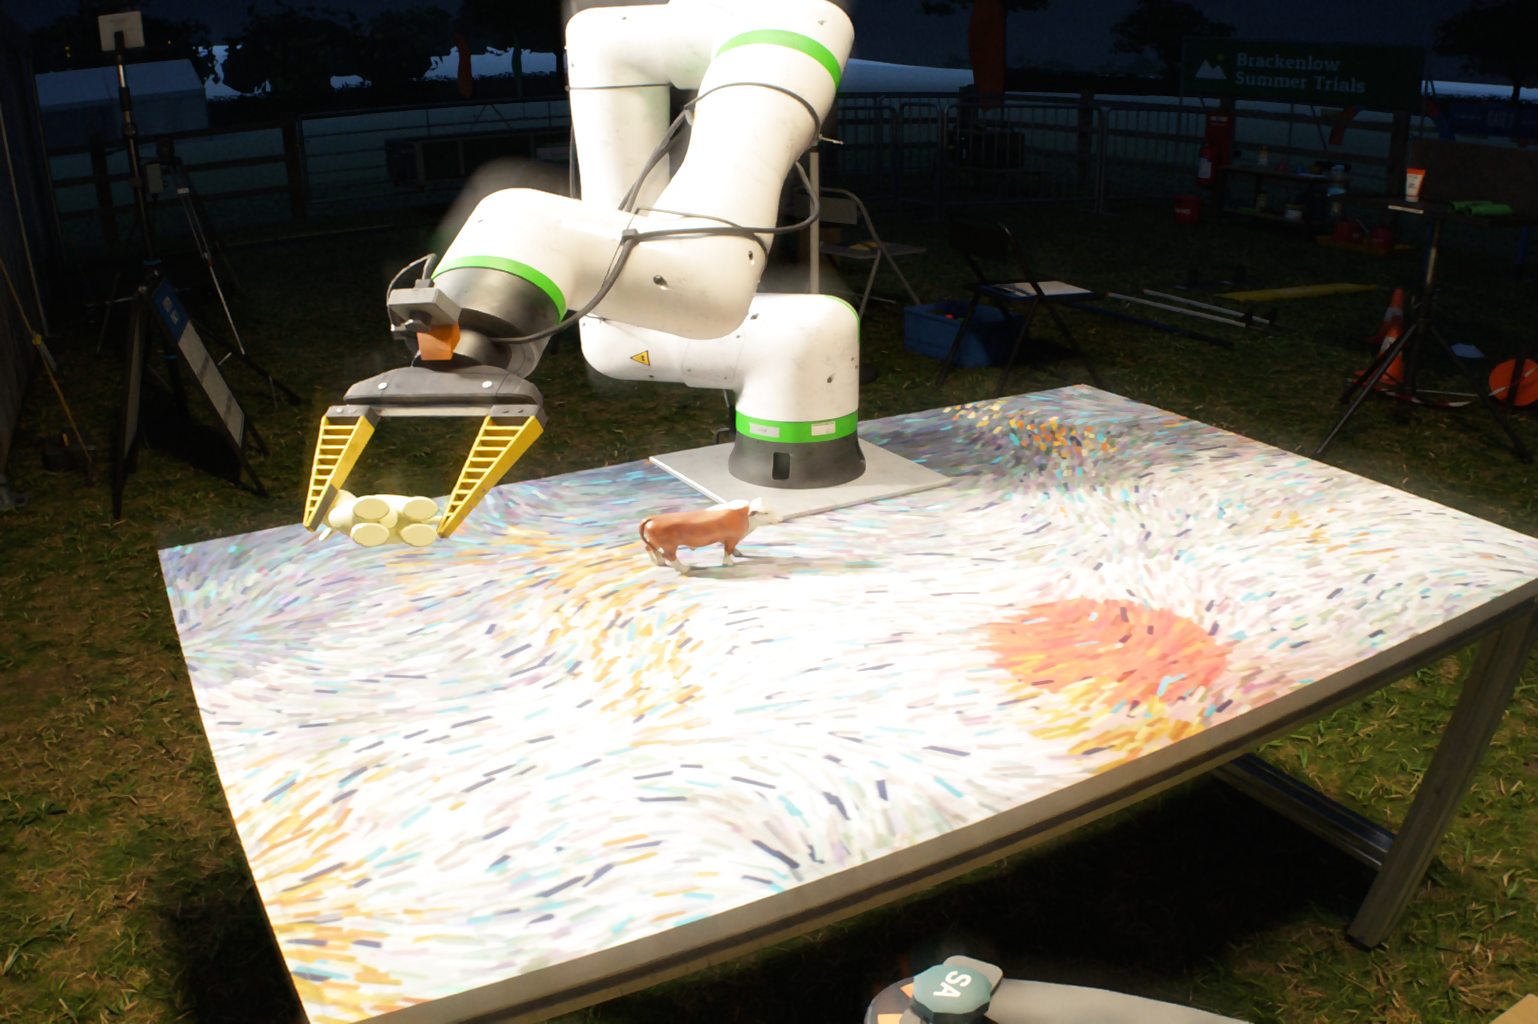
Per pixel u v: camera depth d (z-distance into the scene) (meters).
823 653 0.982
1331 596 1.055
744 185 0.935
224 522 3.053
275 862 0.711
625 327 1.290
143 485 3.339
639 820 0.764
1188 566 1.129
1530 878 1.563
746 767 0.823
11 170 5.176
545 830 0.752
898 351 4.688
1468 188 3.283
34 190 7.679
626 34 1.117
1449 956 1.424
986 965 0.401
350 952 0.632
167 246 8.881
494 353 0.810
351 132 10.032
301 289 6.494
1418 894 1.559
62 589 2.668
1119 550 1.169
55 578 2.730
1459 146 3.258
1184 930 1.534
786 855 0.726
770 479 1.326
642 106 1.170
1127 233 8.130
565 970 0.635
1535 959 1.395
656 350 1.295
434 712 0.896
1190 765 0.890
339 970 0.616
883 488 1.324
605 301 0.892
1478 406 3.973
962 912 1.604
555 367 4.554
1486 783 1.813
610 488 1.360
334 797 0.784
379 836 0.742
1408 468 3.350
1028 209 9.273
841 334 1.258
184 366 2.981
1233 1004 1.383
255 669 0.958
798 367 1.260
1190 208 8.699
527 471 3.418
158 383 4.506
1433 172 3.374
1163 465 1.409
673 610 1.062
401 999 0.596
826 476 1.324
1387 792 1.815
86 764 1.950
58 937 1.505
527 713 0.895
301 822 0.754
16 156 5.656
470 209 9.892
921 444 1.493
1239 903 1.580
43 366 4.977
